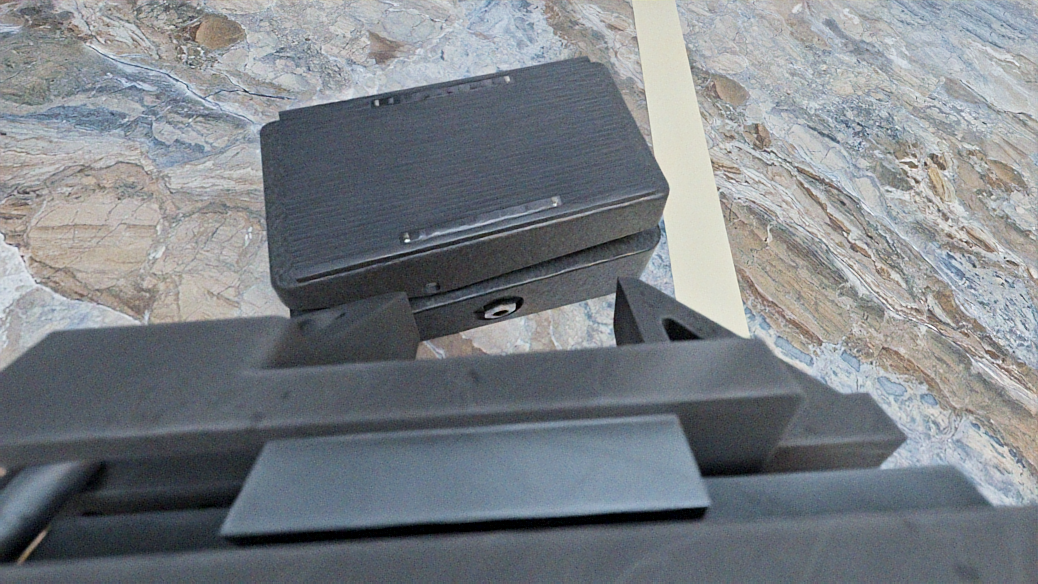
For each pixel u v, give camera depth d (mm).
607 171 111
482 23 231
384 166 108
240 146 172
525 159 112
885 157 236
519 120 117
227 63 190
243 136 175
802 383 65
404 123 115
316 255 97
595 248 136
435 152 111
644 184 110
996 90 286
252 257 153
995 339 191
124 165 160
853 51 279
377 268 101
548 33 236
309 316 75
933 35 305
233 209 160
